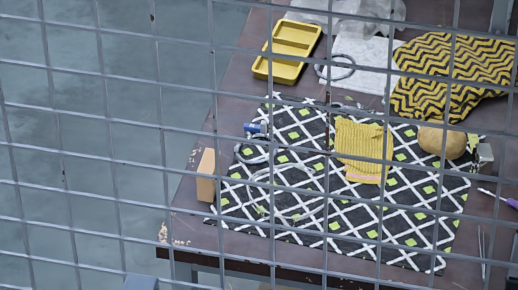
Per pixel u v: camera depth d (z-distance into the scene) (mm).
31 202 4008
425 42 3086
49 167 4109
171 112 4275
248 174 2836
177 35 4540
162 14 4619
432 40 3092
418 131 2860
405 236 2710
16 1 4677
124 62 4446
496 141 2901
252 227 2731
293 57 1219
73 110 4286
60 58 4463
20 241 3900
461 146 2819
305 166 2826
